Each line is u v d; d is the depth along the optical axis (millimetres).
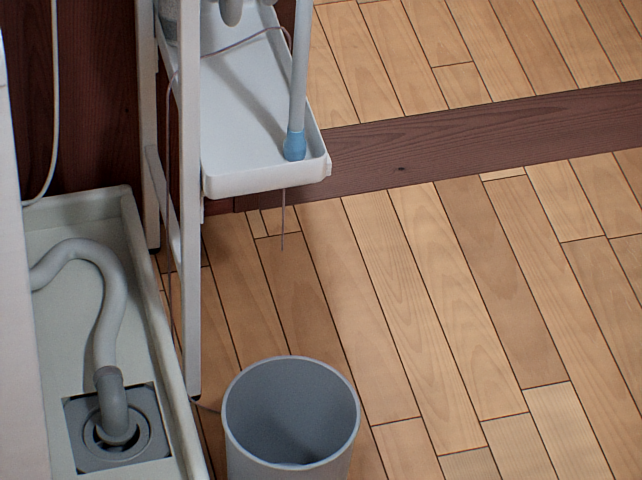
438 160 2737
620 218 2673
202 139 2150
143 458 2249
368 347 2483
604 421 2417
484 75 2872
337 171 2710
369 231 2631
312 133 2140
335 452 2268
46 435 1828
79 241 2439
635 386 2459
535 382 2456
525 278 2584
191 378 2368
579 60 2907
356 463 2351
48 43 2302
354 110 2803
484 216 2662
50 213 2469
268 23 2289
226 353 2464
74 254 2436
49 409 2282
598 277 2591
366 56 2889
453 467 2354
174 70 2170
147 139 2402
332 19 2946
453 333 2507
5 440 1812
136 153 2498
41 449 1840
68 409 2294
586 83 2871
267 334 2490
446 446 2376
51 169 2378
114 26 2310
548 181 2718
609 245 2635
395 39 2920
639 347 2506
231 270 2566
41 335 2362
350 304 2534
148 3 2221
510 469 2356
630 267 2608
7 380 1739
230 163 2125
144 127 2383
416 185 2699
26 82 2342
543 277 2586
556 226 2656
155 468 2229
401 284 2564
